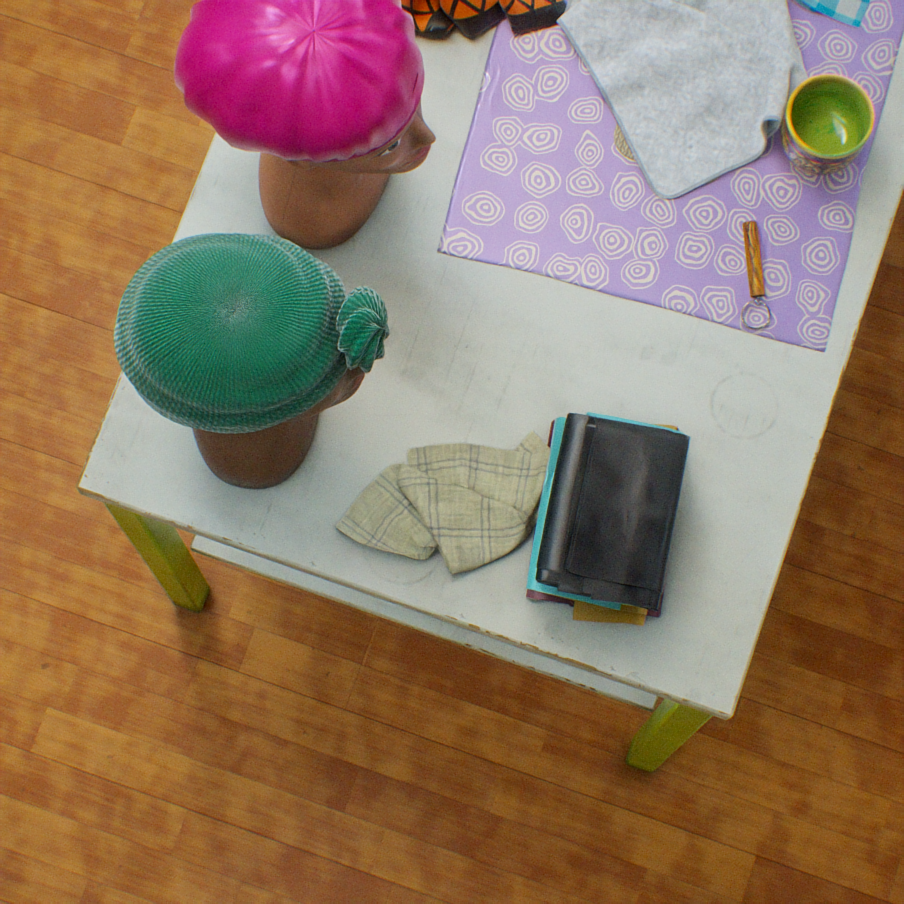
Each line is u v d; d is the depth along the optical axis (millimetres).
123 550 3183
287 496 2382
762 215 2446
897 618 3159
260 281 2049
